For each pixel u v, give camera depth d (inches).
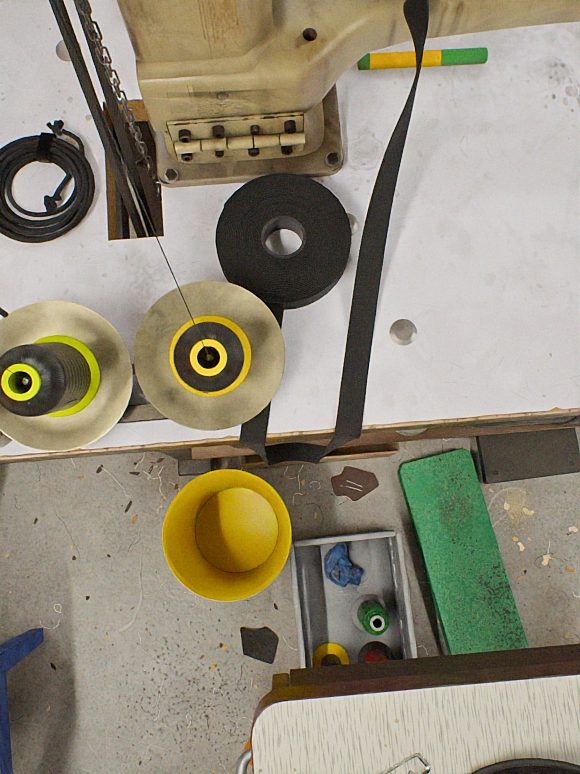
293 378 24.00
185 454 46.77
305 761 21.69
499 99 26.05
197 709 49.87
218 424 22.87
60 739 49.46
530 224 25.11
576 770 20.92
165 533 44.01
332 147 25.18
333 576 51.23
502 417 23.82
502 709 22.01
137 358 22.40
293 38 20.62
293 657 50.56
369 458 53.26
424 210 25.20
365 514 52.52
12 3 26.72
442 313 24.47
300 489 52.86
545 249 24.93
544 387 23.98
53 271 24.69
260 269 23.75
